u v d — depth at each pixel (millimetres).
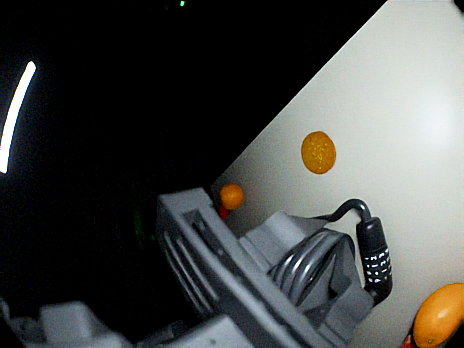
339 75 132
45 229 1135
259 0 1098
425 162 75
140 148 2446
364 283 125
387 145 105
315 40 794
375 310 104
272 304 50
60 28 1100
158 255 2043
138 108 2641
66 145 1939
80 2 961
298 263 112
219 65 2164
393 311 83
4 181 579
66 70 1712
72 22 1170
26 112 912
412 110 79
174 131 2111
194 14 1708
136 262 1896
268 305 52
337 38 662
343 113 140
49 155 1460
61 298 917
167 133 2067
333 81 140
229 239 71
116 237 1491
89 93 2358
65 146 1915
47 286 790
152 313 1689
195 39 2279
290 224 78
